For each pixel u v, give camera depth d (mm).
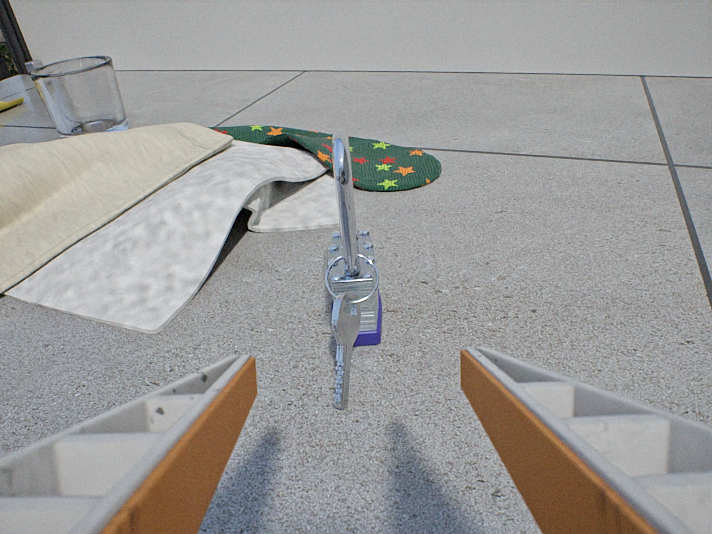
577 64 548
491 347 220
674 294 239
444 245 290
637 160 363
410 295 255
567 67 553
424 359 218
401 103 515
